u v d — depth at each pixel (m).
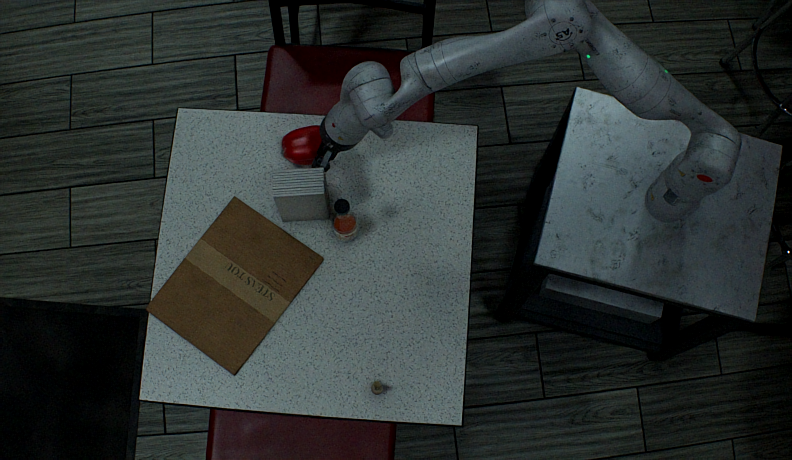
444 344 1.690
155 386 1.661
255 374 1.670
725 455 2.367
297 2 2.028
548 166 2.266
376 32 2.680
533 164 2.578
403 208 1.757
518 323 2.459
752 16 2.720
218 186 1.764
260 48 2.663
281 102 2.104
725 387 2.416
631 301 2.223
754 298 1.774
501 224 2.531
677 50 2.681
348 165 1.778
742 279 1.784
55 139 2.583
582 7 1.290
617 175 1.838
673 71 2.662
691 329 2.072
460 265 1.729
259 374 1.671
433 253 1.734
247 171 1.773
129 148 2.577
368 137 1.794
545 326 2.457
